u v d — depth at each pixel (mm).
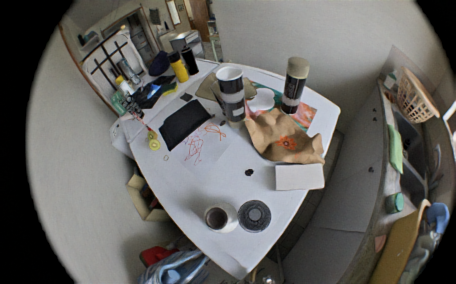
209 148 408
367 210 359
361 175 571
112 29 1528
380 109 593
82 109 324
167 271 128
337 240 423
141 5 1455
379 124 563
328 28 718
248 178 350
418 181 244
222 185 346
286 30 991
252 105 476
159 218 402
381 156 439
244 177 352
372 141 597
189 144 423
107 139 490
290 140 389
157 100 595
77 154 190
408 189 324
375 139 565
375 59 598
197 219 301
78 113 274
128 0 984
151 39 2339
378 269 123
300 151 325
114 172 378
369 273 145
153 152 421
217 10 1158
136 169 492
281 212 295
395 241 139
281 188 307
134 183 442
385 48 450
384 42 421
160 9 1978
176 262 166
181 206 320
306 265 475
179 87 625
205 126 455
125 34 505
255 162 372
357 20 473
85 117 335
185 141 431
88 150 268
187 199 331
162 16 2195
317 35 842
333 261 330
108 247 114
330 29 713
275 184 334
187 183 355
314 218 869
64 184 85
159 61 725
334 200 747
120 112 561
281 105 446
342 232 433
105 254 91
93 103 502
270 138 403
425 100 202
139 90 618
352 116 1190
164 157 405
